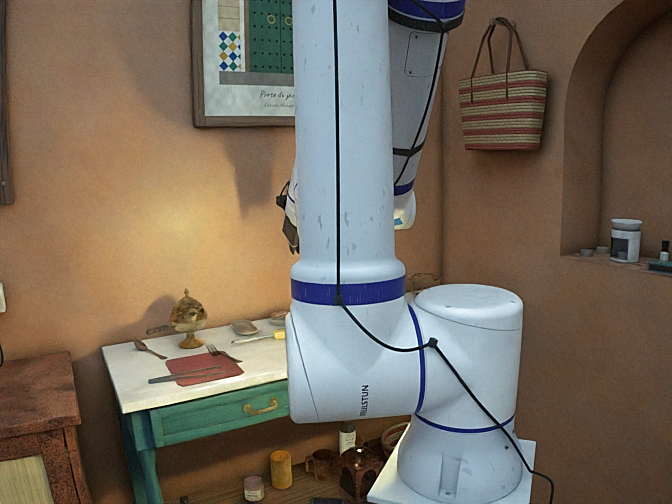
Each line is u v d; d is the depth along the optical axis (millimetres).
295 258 1708
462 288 781
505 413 708
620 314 1372
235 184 1569
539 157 1564
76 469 1050
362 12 625
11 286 1284
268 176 1618
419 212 1937
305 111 655
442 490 720
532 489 1708
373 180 654
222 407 1204
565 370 1557
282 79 1579
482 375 682
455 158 1894
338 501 1541
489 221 1784
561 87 1457
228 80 1495
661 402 1272
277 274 1684
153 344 1438
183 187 1490
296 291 686
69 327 1378
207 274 1565
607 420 1429
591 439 1483
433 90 864
